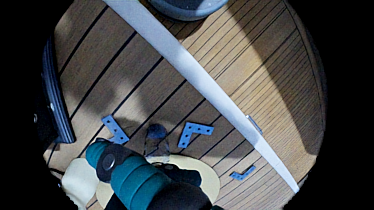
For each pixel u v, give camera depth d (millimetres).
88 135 222
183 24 708
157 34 186
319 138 1492
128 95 208
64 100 191
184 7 490
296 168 1636
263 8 736
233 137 285
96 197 291
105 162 51
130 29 173
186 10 497
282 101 1057
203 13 513
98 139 69
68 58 170
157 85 210
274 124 1146
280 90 1007
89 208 309
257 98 993
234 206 430
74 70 178
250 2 712
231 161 316
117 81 197
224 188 362
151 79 205
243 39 796
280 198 520
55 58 165
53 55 158
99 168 51
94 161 57
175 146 265
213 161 304
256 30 786
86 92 194
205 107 242
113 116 217
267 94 997
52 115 176
